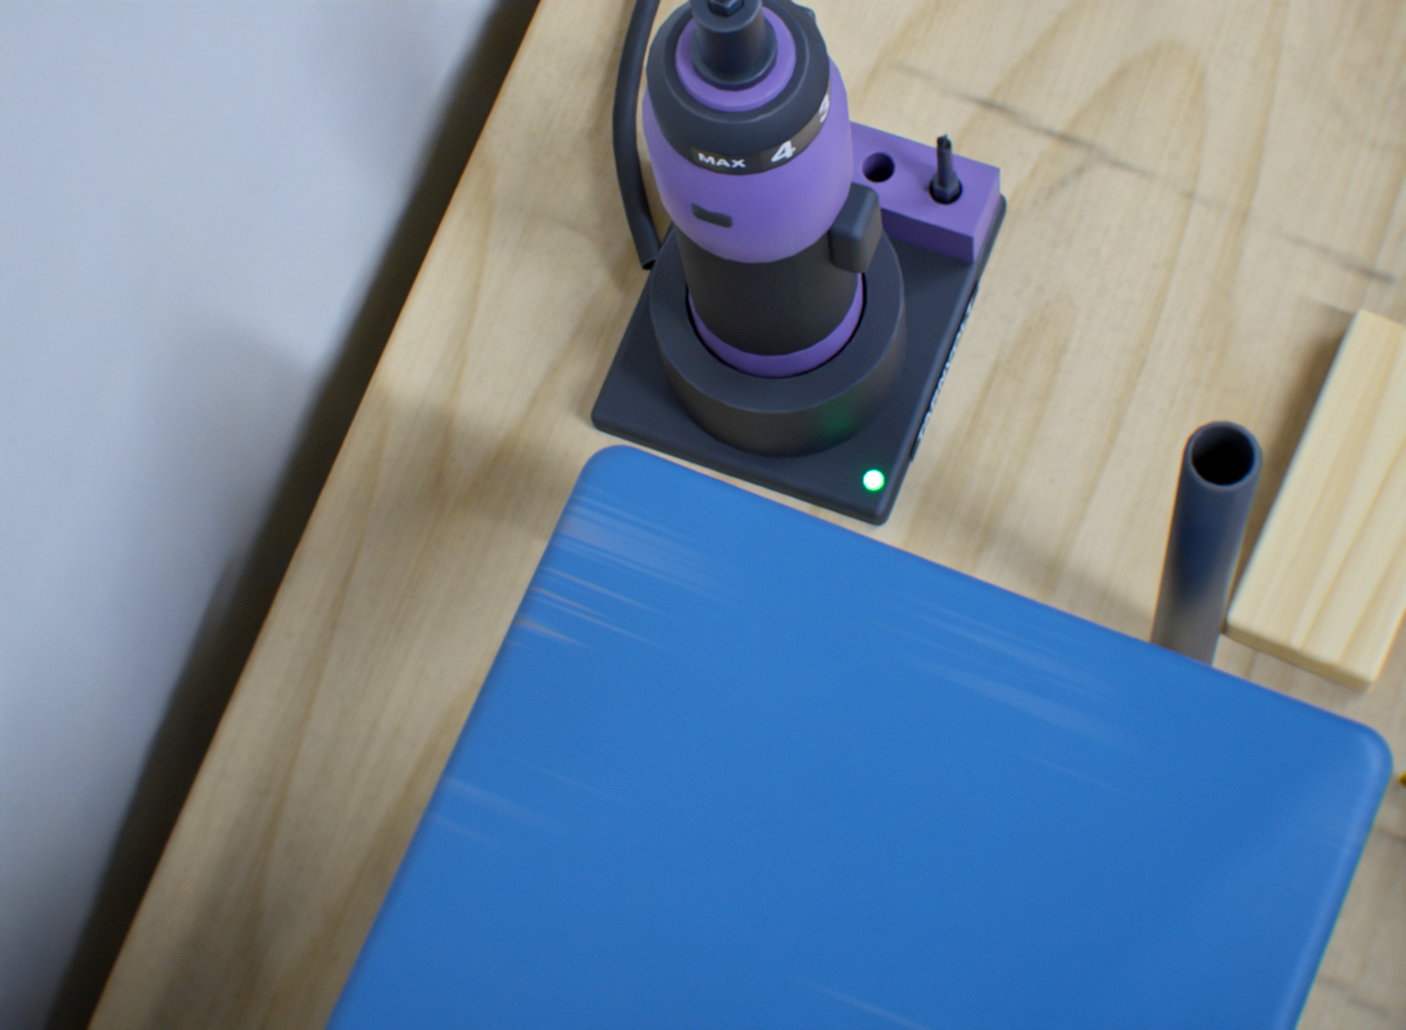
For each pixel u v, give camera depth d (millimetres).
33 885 776
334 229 839
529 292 844
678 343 788
